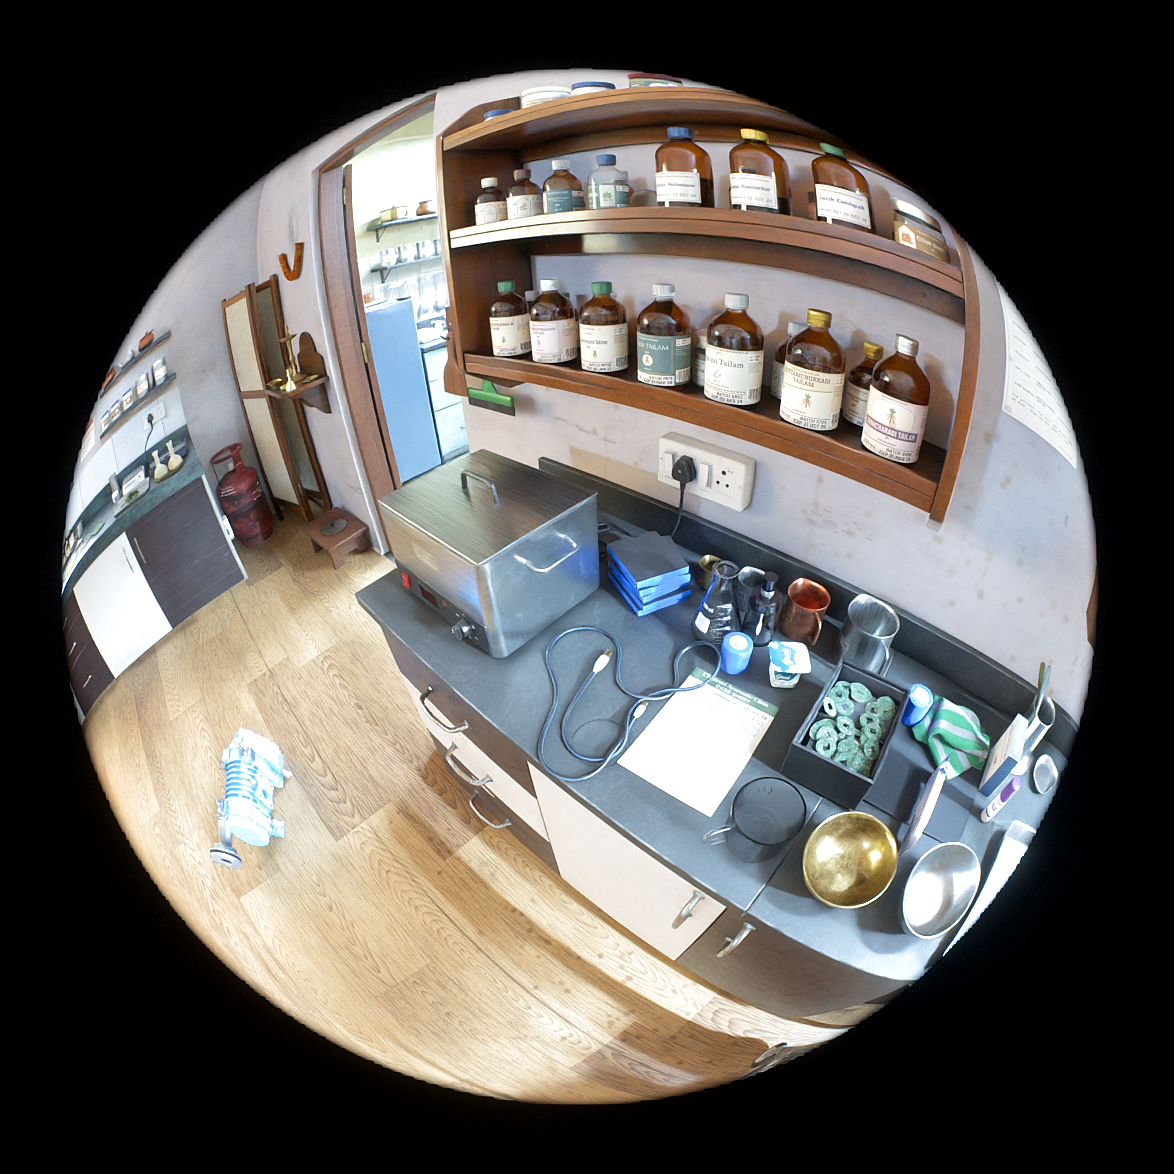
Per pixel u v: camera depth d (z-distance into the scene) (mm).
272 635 2115
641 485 1040
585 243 770
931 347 491
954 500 580
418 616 903
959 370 475
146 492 1774
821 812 562
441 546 719
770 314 648
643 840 565
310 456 2611
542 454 1213
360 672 1927
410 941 1105
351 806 1457
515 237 650
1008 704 601
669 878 646
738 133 445
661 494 1014
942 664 695
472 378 1246
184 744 1590
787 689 727
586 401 1019
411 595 951
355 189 2250
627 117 471
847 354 597
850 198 333
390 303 2496
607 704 734
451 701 924
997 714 614
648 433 952
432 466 3217
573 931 1148
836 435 568
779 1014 772
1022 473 463
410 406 2886
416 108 765
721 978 828
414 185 2551
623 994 984
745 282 643
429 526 755
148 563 1903
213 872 1155
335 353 1876
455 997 971
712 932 669
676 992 972
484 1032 879
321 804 1454
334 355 1877
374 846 1348
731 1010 895
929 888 427
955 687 679
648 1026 891
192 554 2130
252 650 2039
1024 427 425
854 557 765
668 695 732
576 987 1009
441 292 3249
